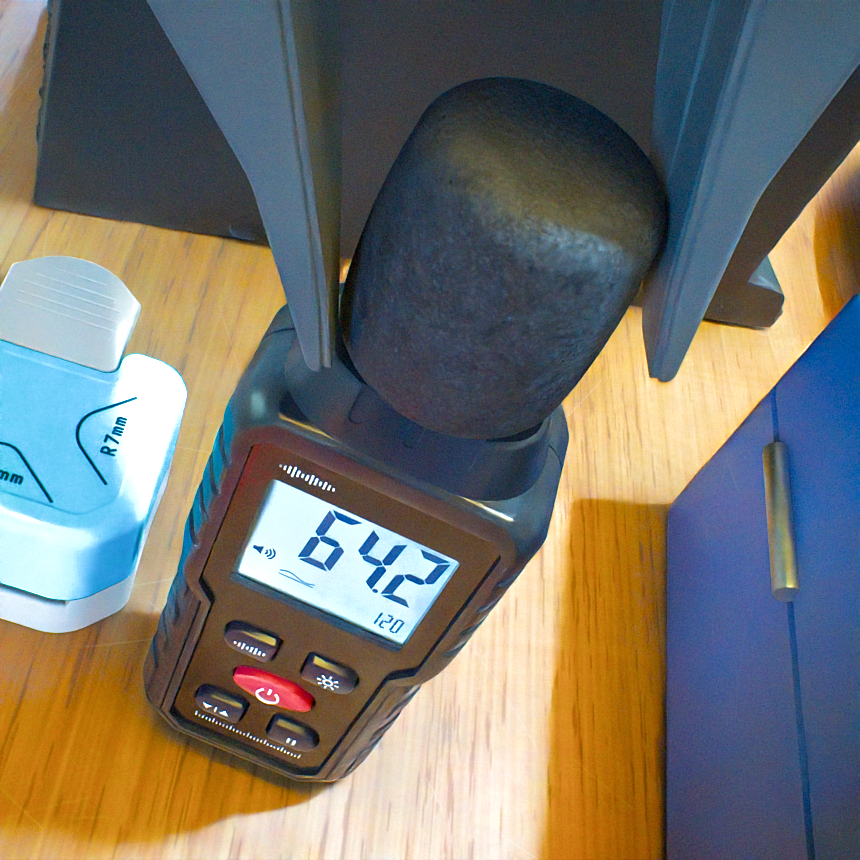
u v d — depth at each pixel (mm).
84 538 214
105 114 285
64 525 214
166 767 227
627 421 337
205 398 287
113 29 267
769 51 116
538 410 148
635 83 299
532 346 135
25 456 220
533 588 287
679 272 135
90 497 219
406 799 241
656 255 146
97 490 221
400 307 138
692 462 336
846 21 113
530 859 243
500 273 129
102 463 225
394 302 138
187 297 305
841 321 256
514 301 130
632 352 357
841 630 215
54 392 231
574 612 287
